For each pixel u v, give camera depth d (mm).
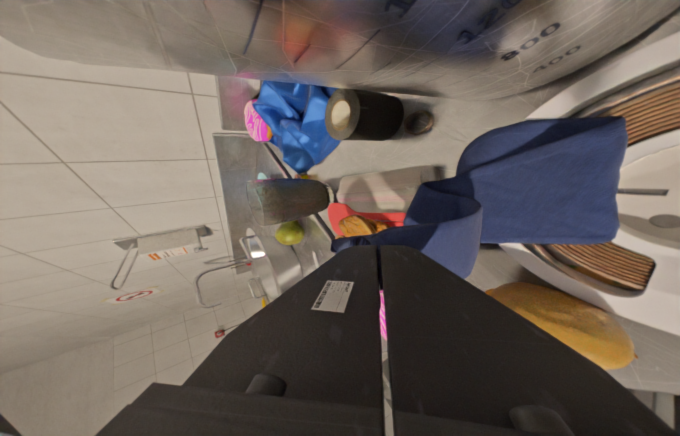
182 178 576
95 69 322
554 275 115
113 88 350
